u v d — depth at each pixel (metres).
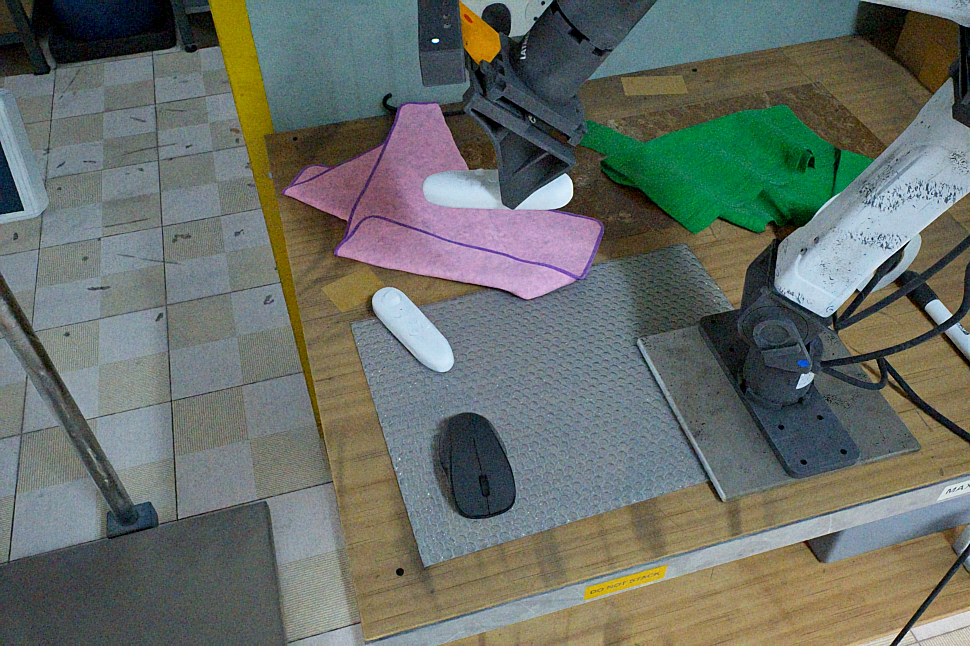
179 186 2.404
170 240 2.247
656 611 1.313
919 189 0.624
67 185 2.412
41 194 1.067
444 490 0.786
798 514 0.765
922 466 0.798
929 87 1.231
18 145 1.021
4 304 1.180
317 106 1.177
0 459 1.784
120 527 1.592
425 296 0.959
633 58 1.267
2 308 1.181
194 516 1.685
